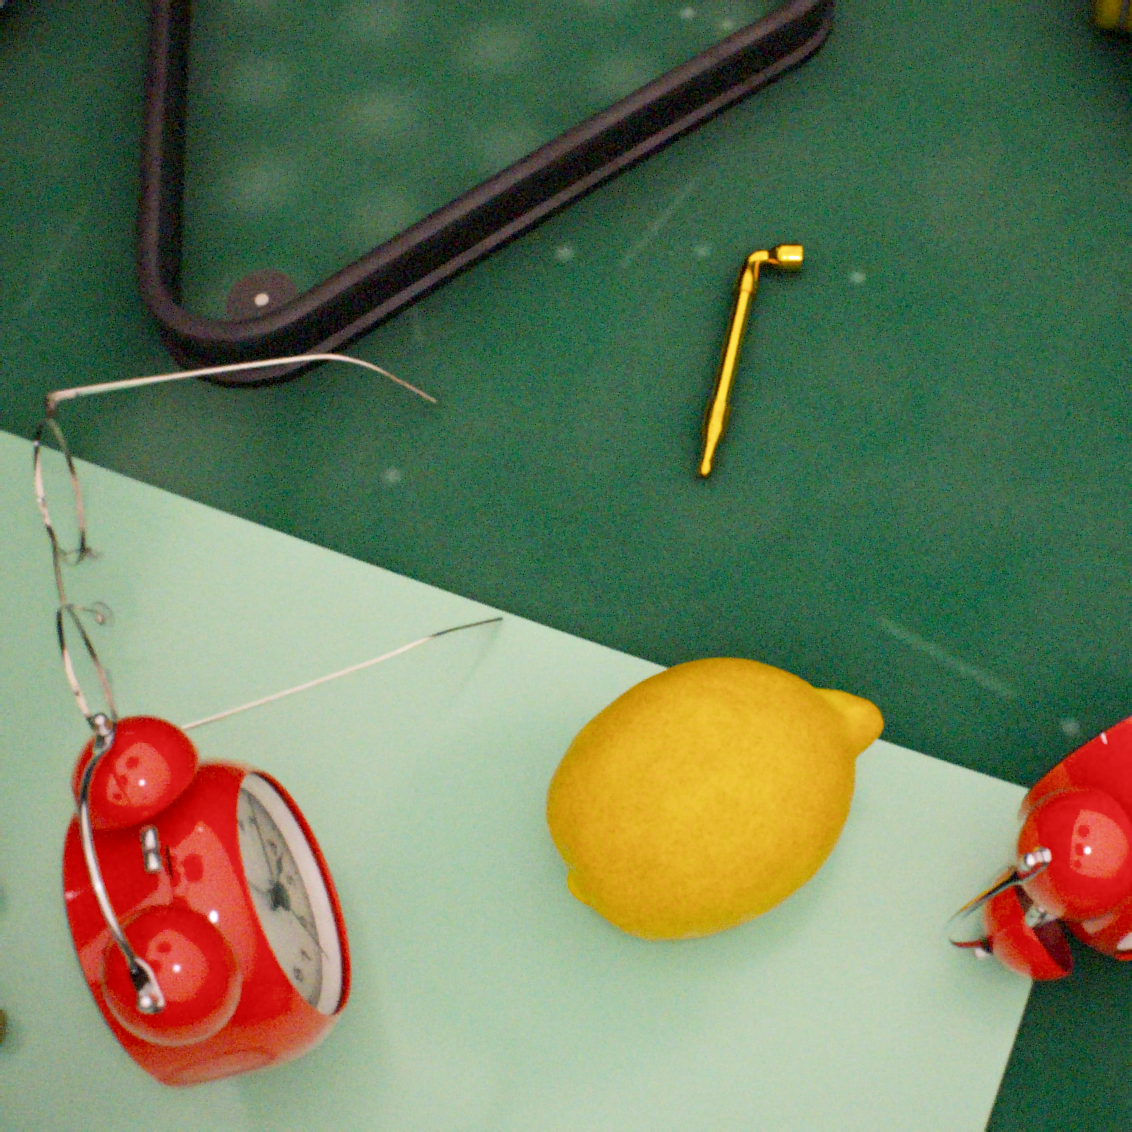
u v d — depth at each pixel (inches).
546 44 26.63
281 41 26.80
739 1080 18.63
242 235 24.78
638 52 26.51
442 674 21.14
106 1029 18.85
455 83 26.23
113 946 15.18
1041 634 21.47
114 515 22.30
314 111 25.99
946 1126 18.33
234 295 24.19
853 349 23.64
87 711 19.10
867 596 21.76
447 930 19.51
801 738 17.97
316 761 20.56
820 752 18.10
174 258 24.04
